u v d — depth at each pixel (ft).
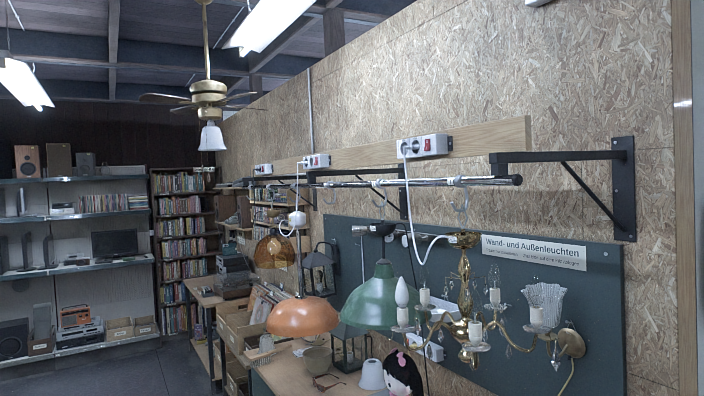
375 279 4.641
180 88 18.041
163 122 18.114
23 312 15.696
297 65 14.544
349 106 8.419
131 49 12.189
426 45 6.326
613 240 4.134
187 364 14.907
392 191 7.316
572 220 4.490
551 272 4.671
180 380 13.696
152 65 12.439
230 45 7.922
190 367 14.647
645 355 3.945
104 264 15.546
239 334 10.366
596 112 4.202
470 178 3.474
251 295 12.763
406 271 6.997
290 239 10.216
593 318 4.290
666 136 3.690
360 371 7.679
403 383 4.572
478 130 3.619
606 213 3.893
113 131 17.250
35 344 14.691
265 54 12.271
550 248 4.662
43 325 15.369
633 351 4.036
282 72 14.297
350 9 9.161
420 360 6.920
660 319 3.818
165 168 17.161
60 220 16.198
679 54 3.676
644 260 3.903
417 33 6.488
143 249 17.537
